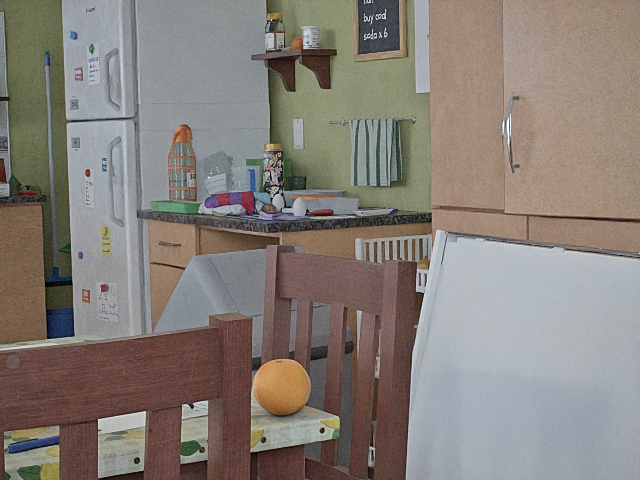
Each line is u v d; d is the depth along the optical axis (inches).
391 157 168.44
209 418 58.12
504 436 93.80
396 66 170.56
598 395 85.59
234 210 168.52
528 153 119.89
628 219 114.85
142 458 61.60
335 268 86.05
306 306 88.99
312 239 156.82
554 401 89.51
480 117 129.79
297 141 193.21
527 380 92.62
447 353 102.34
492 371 96.57
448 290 103.88
